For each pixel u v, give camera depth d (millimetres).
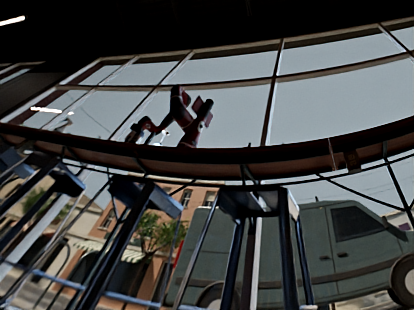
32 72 1649
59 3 2609
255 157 858
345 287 1513
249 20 3849
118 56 2652
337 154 963
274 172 930
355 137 947
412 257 1850
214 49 3022
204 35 3539
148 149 751
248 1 3288
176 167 815
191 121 1130
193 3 3538
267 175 929
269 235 2388
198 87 1975
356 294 1401
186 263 1539
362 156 1007
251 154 864
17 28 2254
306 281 364
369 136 964
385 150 993
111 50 2874
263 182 975
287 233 408
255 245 565
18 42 2343
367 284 1534
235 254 427
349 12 4152
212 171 861
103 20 3077
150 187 465
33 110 1055
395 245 2124
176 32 3592
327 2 4014
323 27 3489
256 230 643
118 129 1128
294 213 585
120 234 249
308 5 4002
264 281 1543
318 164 963
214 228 2332
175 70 2334
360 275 1687
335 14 4111
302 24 3730
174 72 2300
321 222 2711
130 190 493
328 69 2232
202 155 818
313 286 1534
